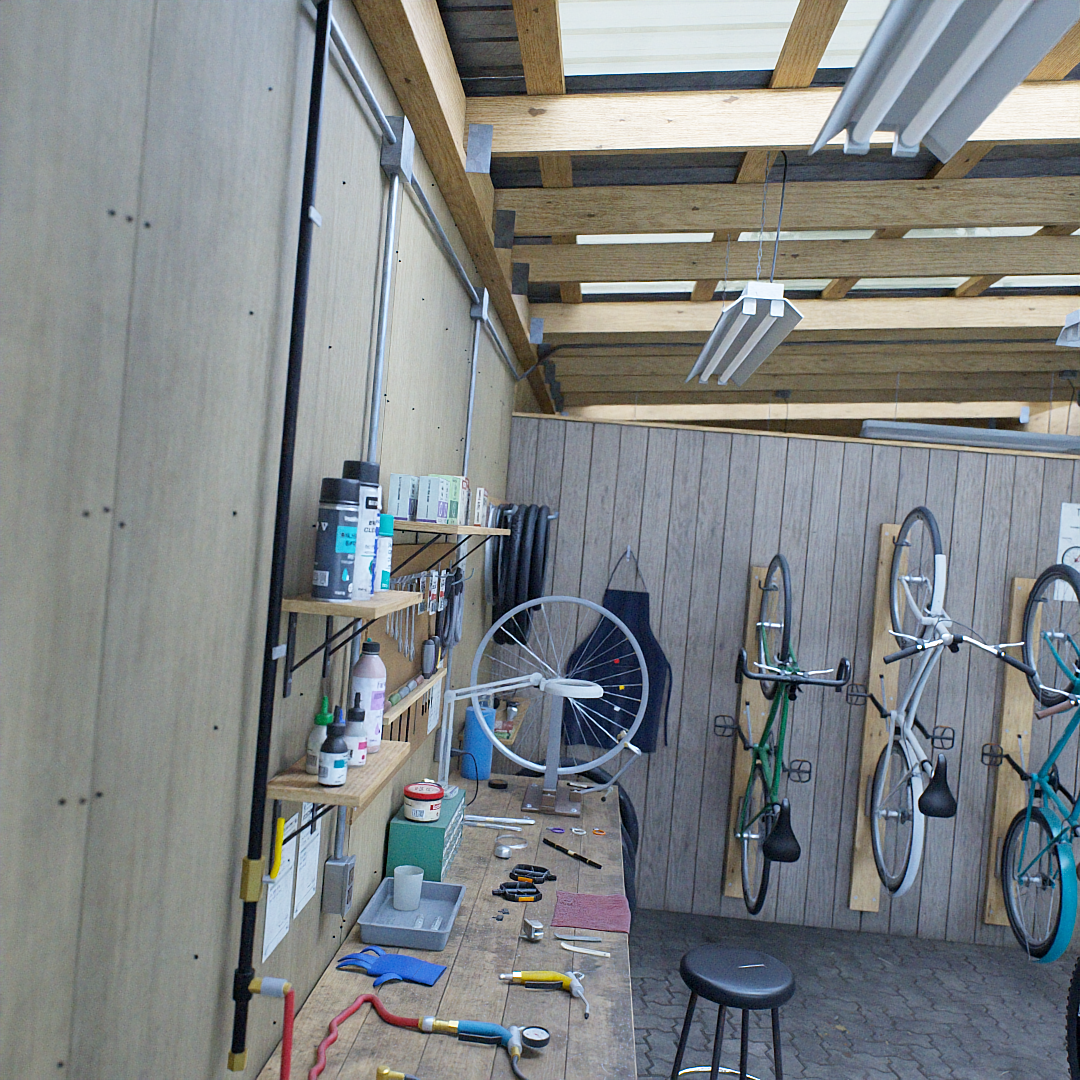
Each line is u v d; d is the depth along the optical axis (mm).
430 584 2725
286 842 1702
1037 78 2442
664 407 8327
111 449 1038
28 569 905
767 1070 3643
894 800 4741
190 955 1375
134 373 1074
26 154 850
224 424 1336
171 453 1181
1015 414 8152
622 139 2517
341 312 1851
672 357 6007
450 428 3222
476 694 3394
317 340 1718
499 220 3207
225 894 1494
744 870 4914
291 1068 1753
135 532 1107
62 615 969
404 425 2500
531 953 2313
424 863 2683
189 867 1345
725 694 5116
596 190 3190
